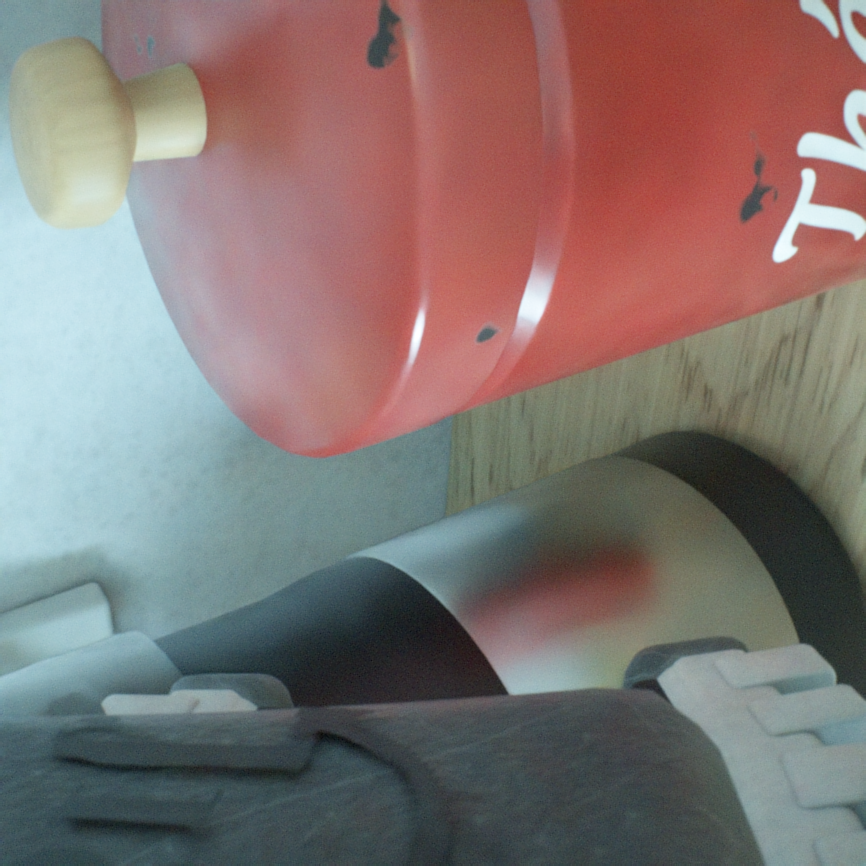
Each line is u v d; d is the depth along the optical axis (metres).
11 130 0.134
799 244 0.151
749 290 0.155
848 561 0.235
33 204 0.133
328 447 0.141
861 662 0.231
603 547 0.220
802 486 0.250
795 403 0.245
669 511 0.230
